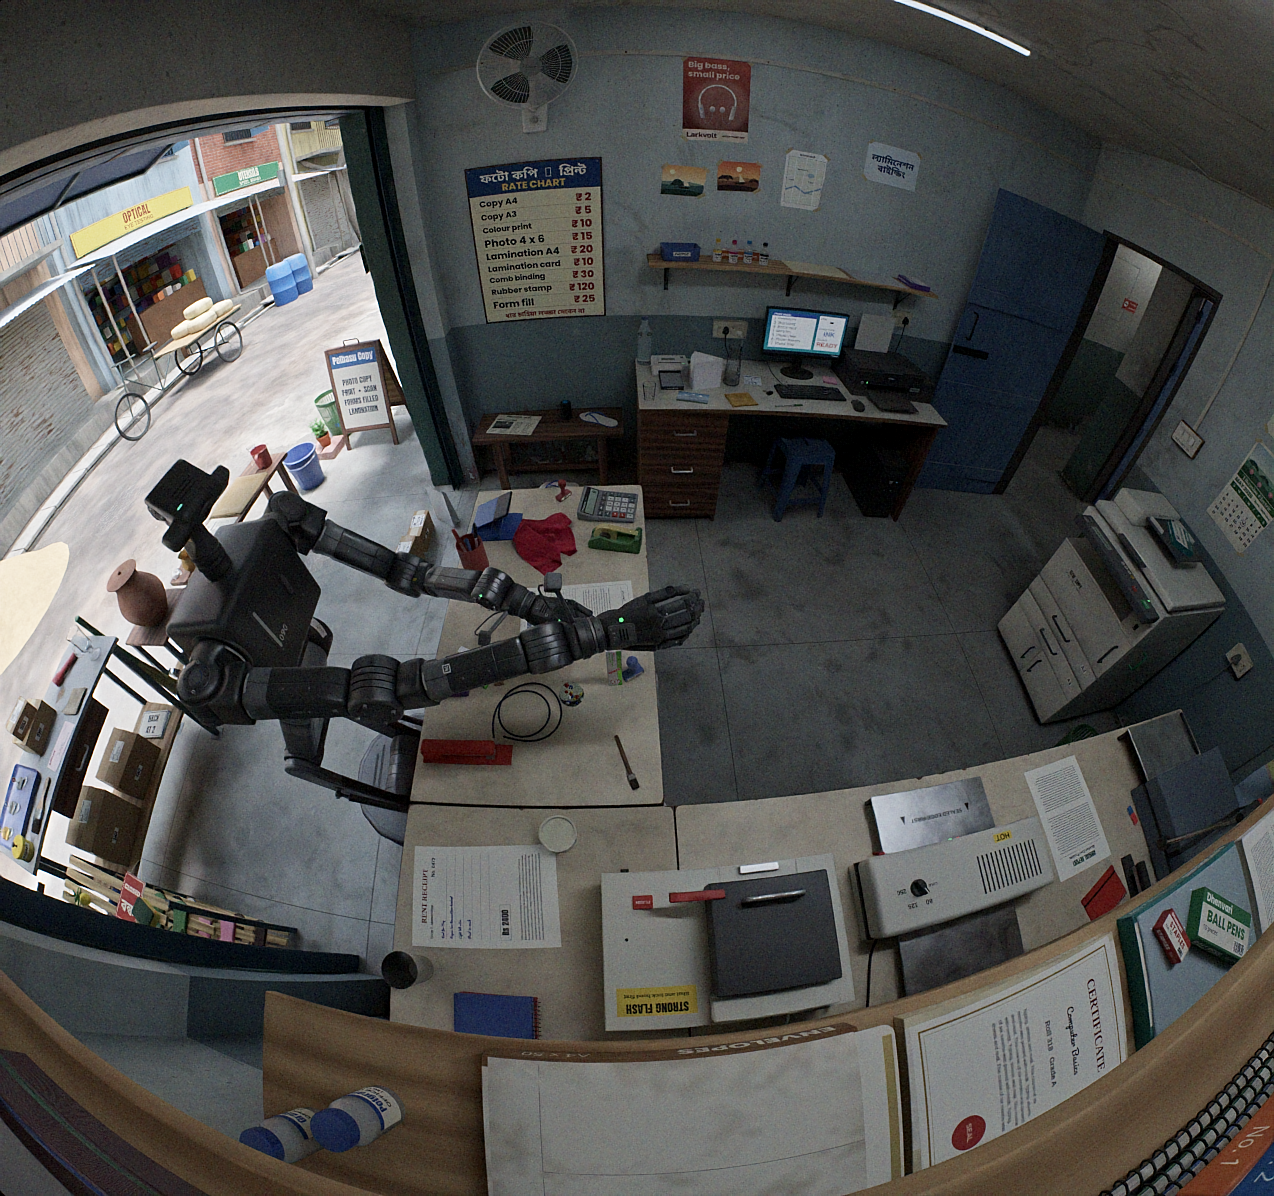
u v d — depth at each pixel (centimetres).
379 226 172.9
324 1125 19.3
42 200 52.2
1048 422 389.8
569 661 72.4
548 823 91.4
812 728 199.1
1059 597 177.9
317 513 96.0
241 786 171.8
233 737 186.3
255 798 169.3
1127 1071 7.0
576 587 132.9
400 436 341.5
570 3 105.5
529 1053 31.8
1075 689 166.3
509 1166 23.0
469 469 292.8
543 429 261.9
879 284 198.4
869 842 89.8
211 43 32.1
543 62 119.0
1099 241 153.2
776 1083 28.3
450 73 128.9
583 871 87.5
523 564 138.2
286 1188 5.3
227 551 75.7
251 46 42.5
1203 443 129.3
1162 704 161.8
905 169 166.1
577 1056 31.5
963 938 71.9
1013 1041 27.9
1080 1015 27.5
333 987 99.5
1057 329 200.6
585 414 269.0
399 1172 22.3
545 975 74.2
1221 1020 6.0
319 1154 21.6
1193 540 131.2
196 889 138.1
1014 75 95.6
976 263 200.3
